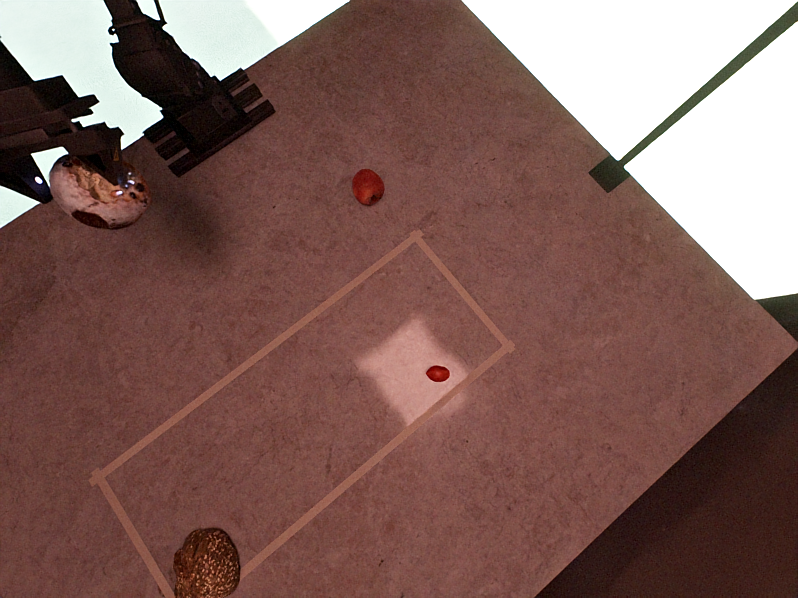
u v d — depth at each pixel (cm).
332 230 66.1
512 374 61.9
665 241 66.0
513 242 65.9
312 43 72.8
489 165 68.5
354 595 56.1
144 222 66.2
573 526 57.9
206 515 57.9
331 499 58.4
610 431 60.4
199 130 63.9
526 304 64.0
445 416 60.6
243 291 64.1
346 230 66.2
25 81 27.1
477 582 56.4
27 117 26.3
